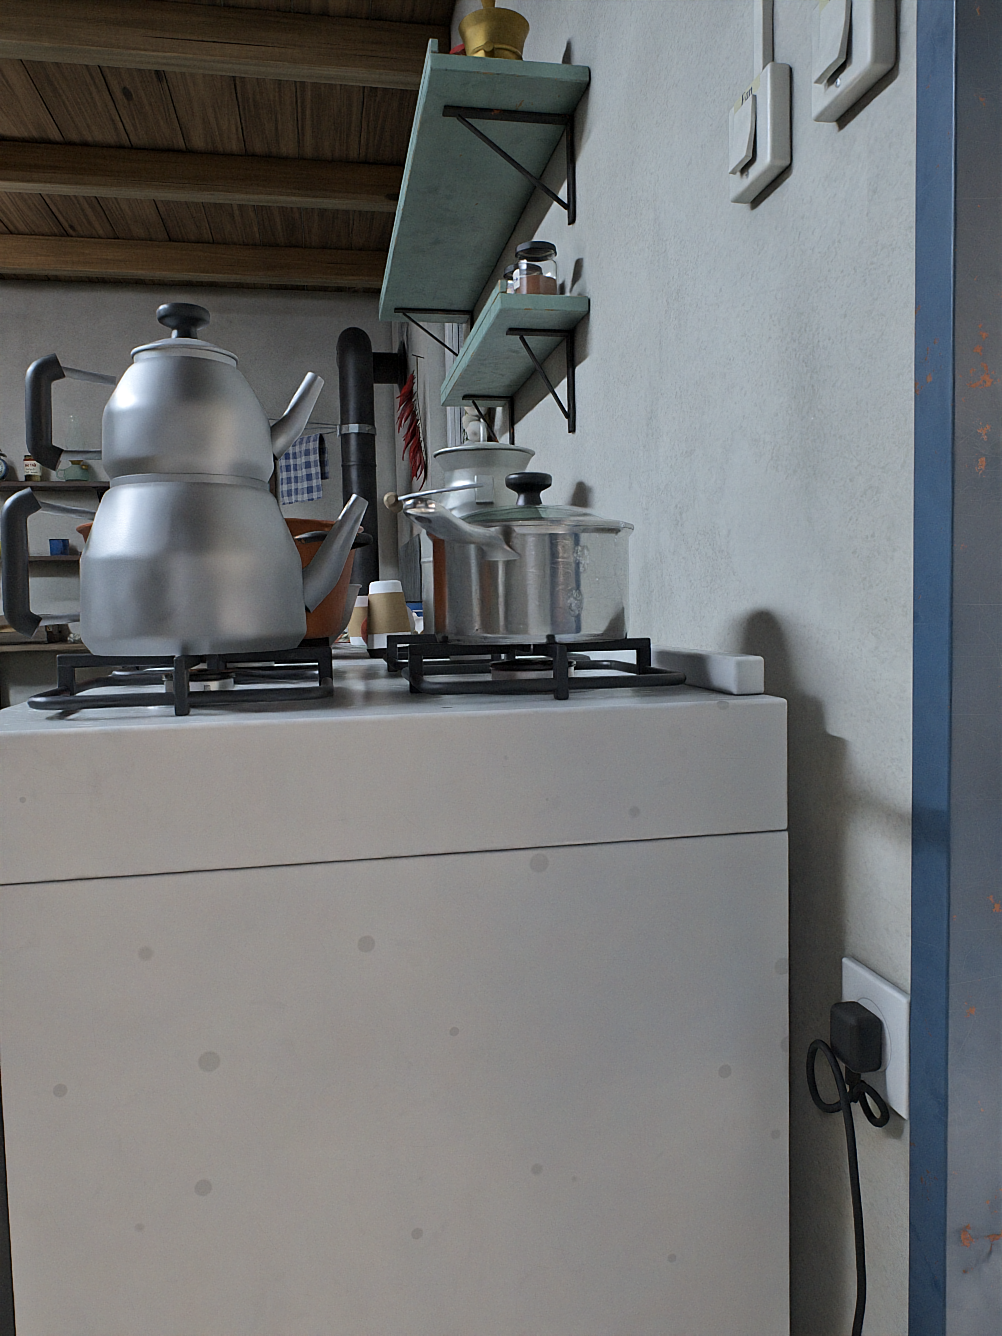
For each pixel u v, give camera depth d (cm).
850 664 71.6
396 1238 68.6
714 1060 72.4
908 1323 65.0
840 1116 75.2
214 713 69.8
